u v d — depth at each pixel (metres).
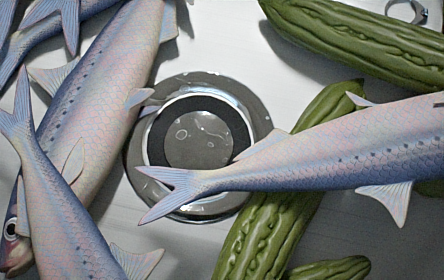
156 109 0.713
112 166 0.691
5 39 0.722
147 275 0.627
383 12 0.729
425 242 0.686
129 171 0.708
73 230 0.643
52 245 0.643
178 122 0.713
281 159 0.645
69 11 0.721
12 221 0.671
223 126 0.711
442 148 0.628
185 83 0.722
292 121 0.712
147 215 0.646
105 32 0.720
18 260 0.666
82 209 0.649
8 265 0.666
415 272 0.682
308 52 0.725
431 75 0.676
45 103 0.725
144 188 0.704
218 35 0.731
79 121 0.687
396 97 0.713
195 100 0.720
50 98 0.726
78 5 0.720
